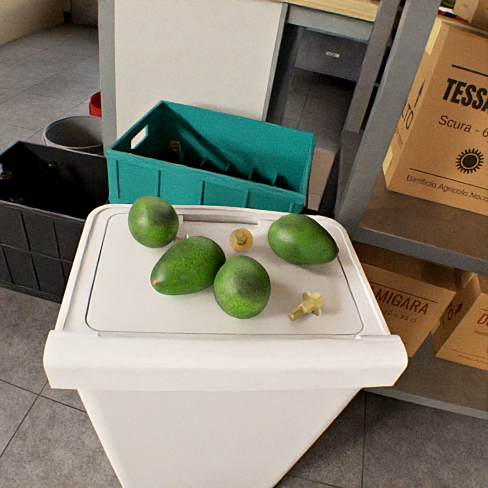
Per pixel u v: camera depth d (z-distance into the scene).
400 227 0.709
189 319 0.489
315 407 0.544
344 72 2.683
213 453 0.639
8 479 0.792
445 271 0.918
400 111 0.557
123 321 0.472
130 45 1.060
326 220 0.681
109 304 0.488
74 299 0.485
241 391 0.490
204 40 1.012
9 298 1.155
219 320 0.494
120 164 0.810
